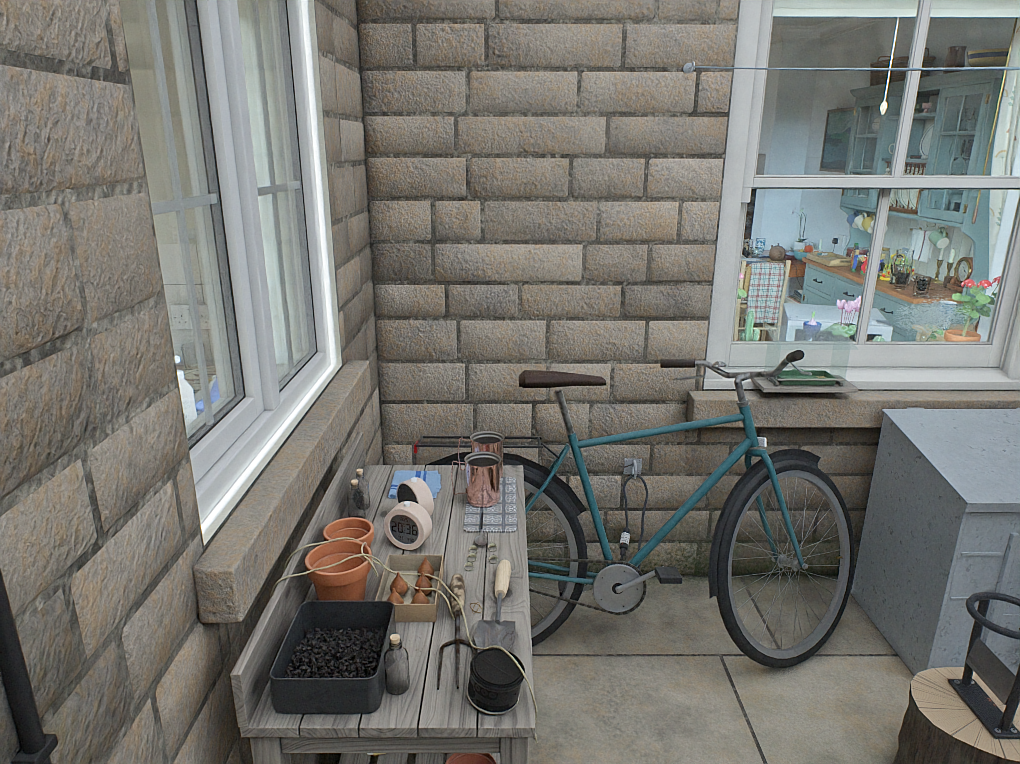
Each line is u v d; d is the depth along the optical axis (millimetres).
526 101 2355
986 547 2171
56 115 762
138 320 932
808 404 2601
